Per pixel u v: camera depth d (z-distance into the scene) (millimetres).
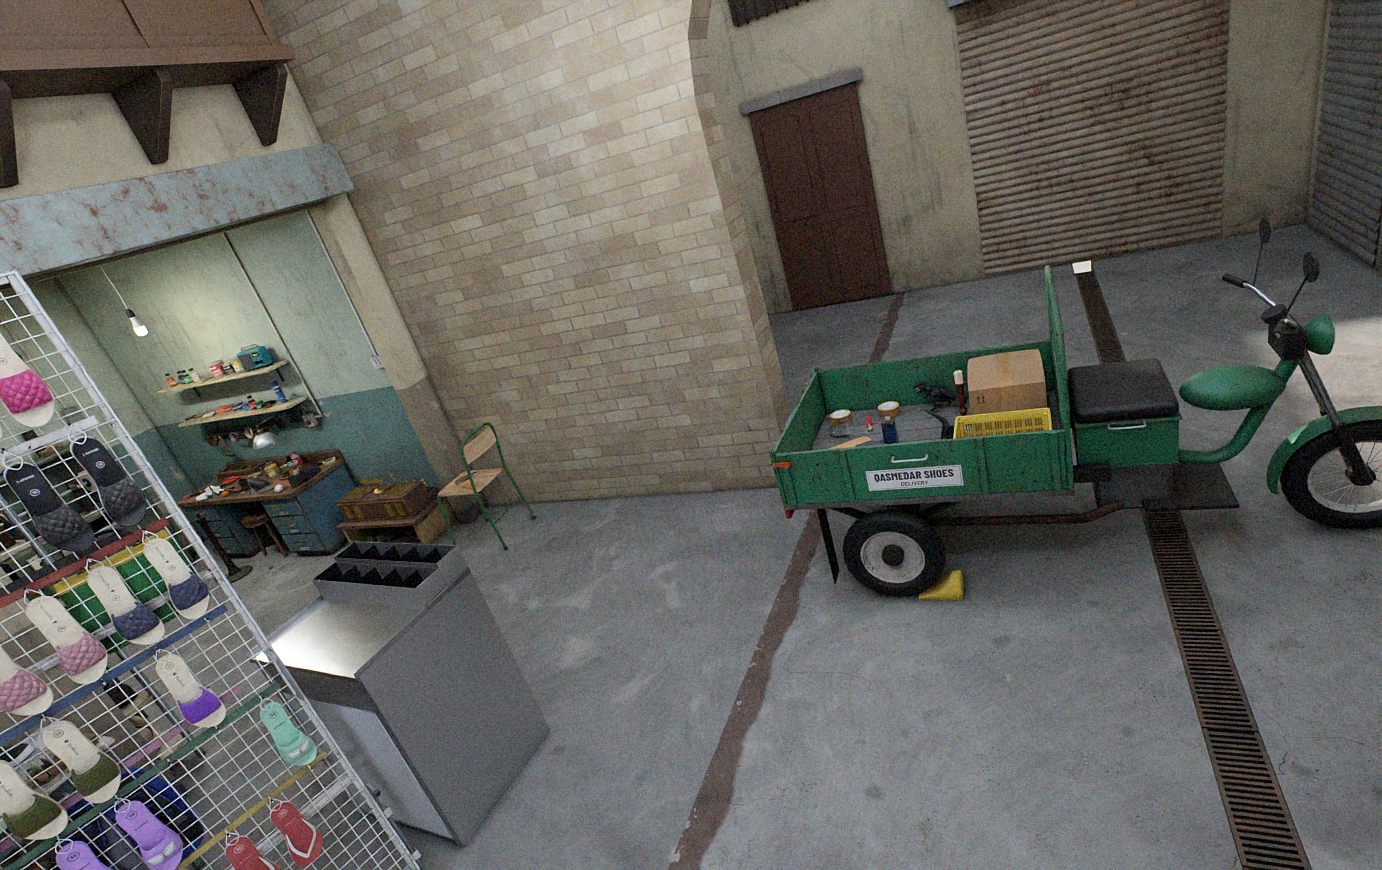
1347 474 3029
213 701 2112
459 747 2911
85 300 6184
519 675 3214
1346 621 2712
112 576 1943
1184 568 3179
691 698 3311
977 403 3433
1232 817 2215
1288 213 6388
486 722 3039
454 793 2881
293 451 6112
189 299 5732
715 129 4036
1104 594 3162
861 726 2903
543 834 2867
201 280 5579
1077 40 6292
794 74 7190
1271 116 6113
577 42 3866
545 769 3172
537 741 3297
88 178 3533
